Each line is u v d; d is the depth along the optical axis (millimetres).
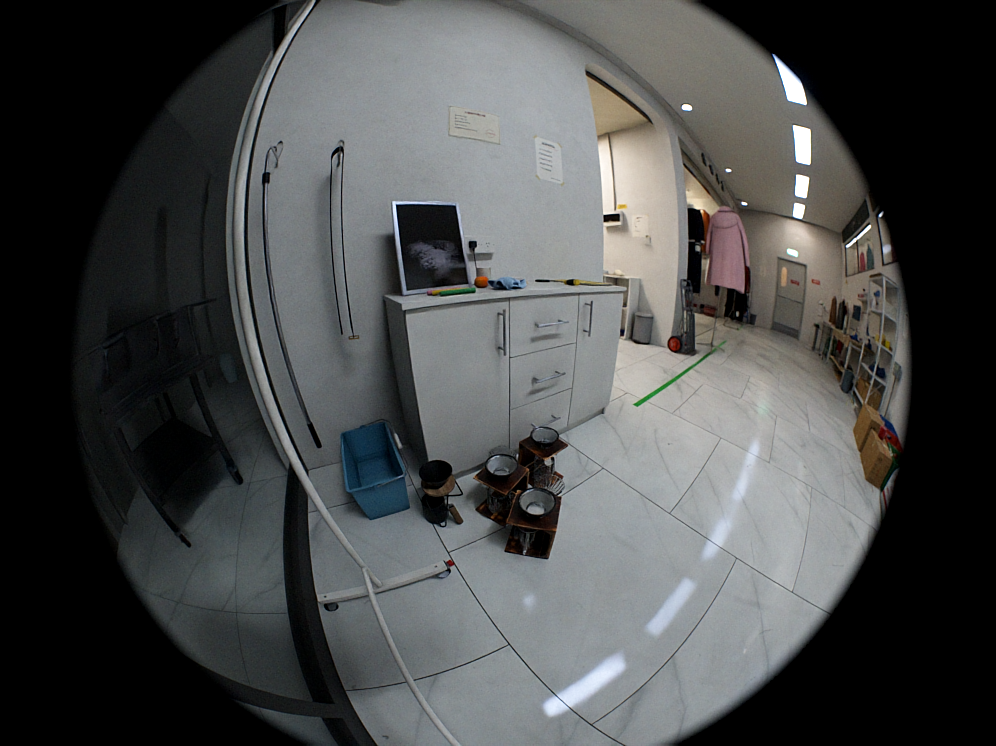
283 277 832
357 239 949
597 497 982
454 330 876
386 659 369
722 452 1068
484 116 972
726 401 1553
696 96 1112
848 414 765
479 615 552
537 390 1167
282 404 974
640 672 265
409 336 804
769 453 924
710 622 318
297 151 646
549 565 714
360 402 1182
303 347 968
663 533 739
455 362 916
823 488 459
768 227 3495
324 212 832
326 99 580
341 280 973
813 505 435
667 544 687
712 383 1860
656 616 437
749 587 347
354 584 606
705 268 5317
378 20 365
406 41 551
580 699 235
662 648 317
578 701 229
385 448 1231
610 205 2964
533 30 736
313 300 935
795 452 824
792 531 419
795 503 533
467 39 667
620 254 3102
